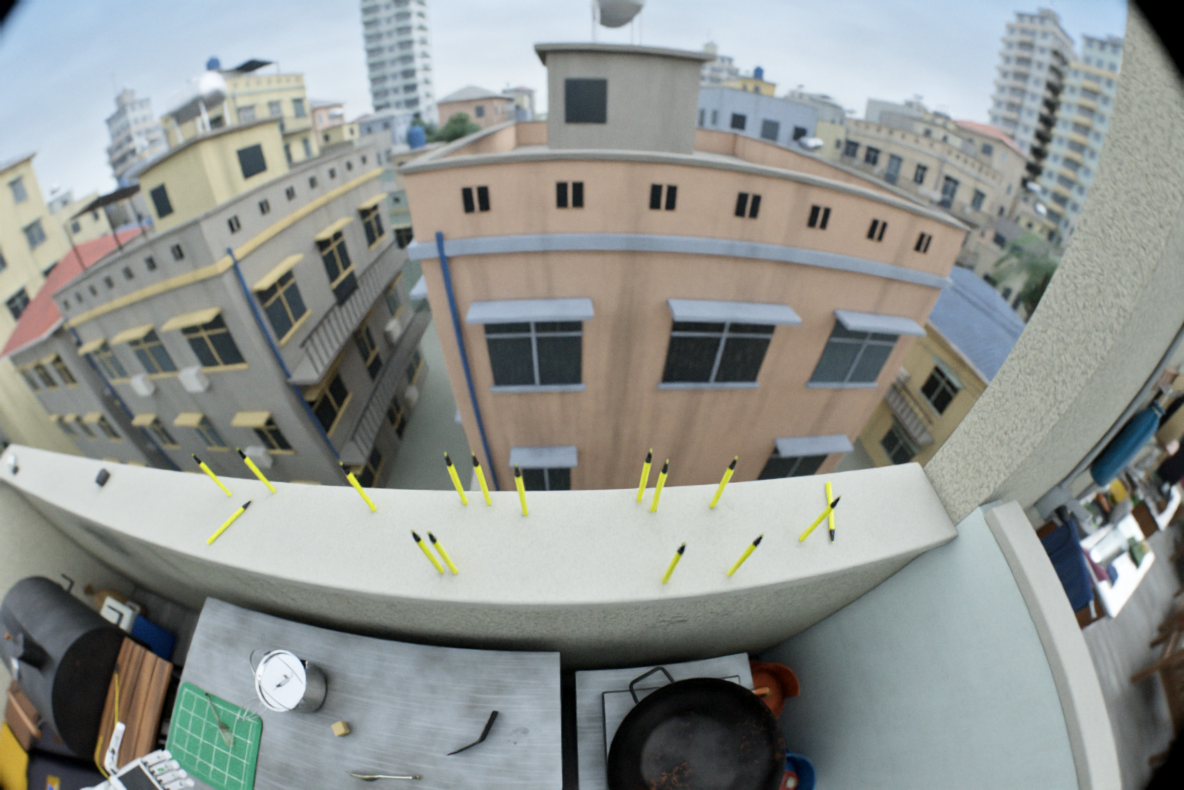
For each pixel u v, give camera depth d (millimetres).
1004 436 410
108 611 811
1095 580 409
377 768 469
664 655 986
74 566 809
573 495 607
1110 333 194
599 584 499
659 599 485
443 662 647
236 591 681
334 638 653
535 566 519
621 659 986
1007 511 409
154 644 929
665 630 719
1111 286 180
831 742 712
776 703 914
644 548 538
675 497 602
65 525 672
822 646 887
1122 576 436
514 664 654
